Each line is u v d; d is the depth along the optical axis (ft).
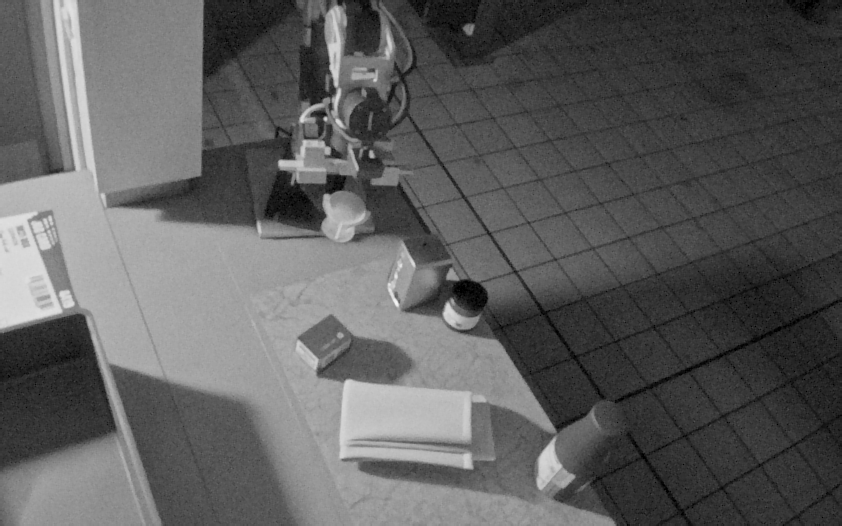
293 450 3.578
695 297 9.502
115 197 4.167
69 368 3.538
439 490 3.630
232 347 3.841
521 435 3.937
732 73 13.361
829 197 11.702
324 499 3.468
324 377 3.856
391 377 3.956
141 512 3.212
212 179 4.519
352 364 3.946
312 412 3.718
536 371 8.152
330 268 4.320
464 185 9.737
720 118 12.306
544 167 10.378
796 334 9.548
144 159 3.969
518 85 11.450
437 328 4.234
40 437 3.300
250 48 10.377
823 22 15.888
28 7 6.589
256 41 10.507
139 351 3.699
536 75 11.743
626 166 10.854
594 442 3.351
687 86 12.672
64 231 4.024
